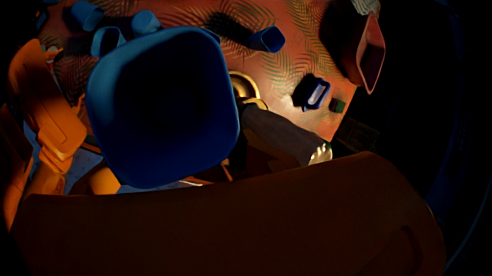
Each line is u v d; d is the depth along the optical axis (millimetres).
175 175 66
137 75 75
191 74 106
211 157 73
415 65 2350
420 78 2267
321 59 527
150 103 125
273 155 68
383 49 510
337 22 463
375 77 571
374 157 54
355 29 430
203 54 67
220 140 79
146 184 61
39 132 66
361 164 50
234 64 407
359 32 411
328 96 648
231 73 385
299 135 197
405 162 2705
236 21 341
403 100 2871
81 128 146
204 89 102
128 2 187
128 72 64
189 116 149
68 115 119
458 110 1077
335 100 658
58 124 101
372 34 482
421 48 1547
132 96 85
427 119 2172
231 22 337
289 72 497
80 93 144
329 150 182
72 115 127
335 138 1978
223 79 62
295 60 482
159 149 95
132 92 83
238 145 77
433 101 1946
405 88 2787
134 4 199
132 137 79
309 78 548
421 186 2047
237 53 393
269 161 64
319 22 435
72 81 203
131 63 57
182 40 56
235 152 79
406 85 2747
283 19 385
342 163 51
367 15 366
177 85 135
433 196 1693
